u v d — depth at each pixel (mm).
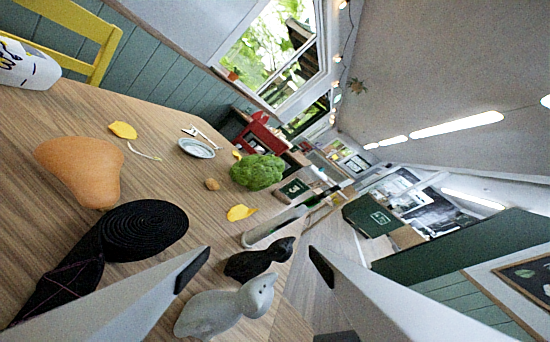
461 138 2138
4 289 111
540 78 1069
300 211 247
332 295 1290
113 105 357
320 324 1006
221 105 1563
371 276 57
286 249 187
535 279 1069
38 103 242
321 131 6578
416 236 4349
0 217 134
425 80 1728
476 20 1040
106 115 316
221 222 285
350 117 4738
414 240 4271
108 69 821
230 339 166
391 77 2053
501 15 947
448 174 3021
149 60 889
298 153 1978
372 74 2268
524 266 1160
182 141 397
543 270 1085
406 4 1235
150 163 290
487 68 1231
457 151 2462
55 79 257
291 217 248
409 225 4935
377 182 5231
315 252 85
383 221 3128
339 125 6794
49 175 179
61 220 156
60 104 266
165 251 192
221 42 1034
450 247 1767
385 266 2052
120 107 368
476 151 2156
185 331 137
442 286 1360
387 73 2040
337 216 3277
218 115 1673
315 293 1189
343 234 2632
